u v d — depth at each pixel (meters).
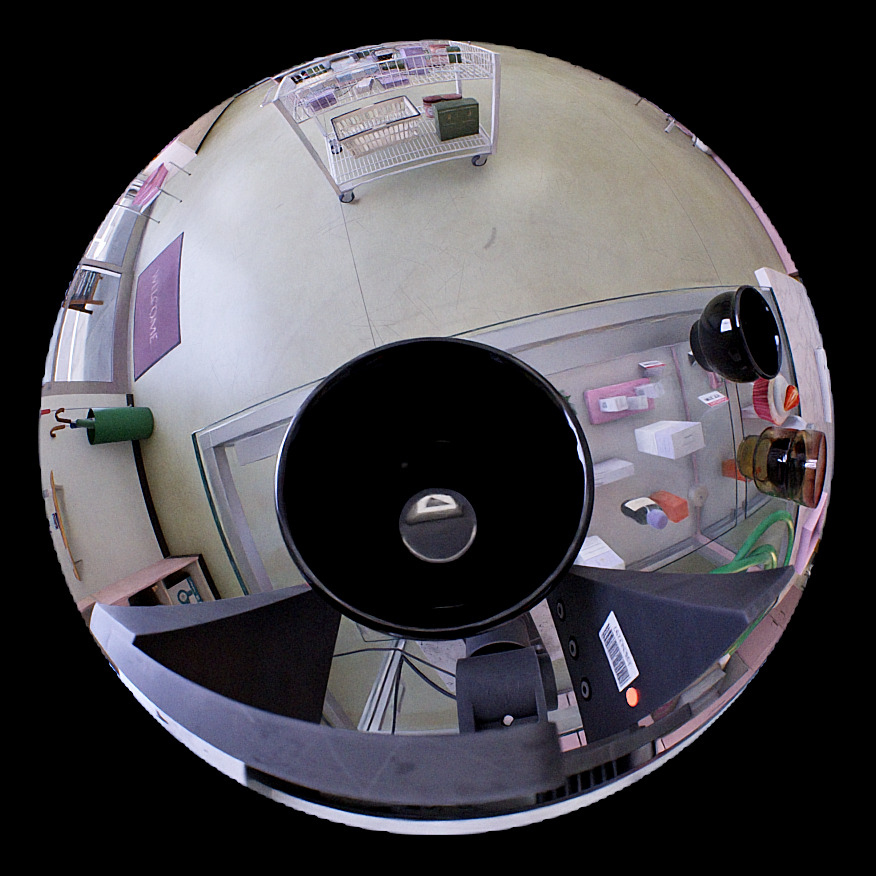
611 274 1.097
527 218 1.114
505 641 0.220
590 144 1.024
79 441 0.872
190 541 1.401
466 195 1.129
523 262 1.134
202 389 1.318
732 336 0.177
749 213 0.856
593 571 0.078
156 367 1.352
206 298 1.285
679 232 1.025
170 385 1.344
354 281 1.206
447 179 1.130
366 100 1.109
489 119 1.068
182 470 1.368
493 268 1.148
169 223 1.297
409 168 1.033
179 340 1.317
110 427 1.023
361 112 0.832
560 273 1.122
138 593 1.047
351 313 1.216
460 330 1.180
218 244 1.260
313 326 1.236
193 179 1.259
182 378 1.330
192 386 1.324
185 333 1.312
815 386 0.216
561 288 1.127
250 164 1.210
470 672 0.172
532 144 1.066
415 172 1.139
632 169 1.013
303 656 0.070
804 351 0.219
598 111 0.965
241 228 1.241
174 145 0.754
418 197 1.150
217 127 1.210
